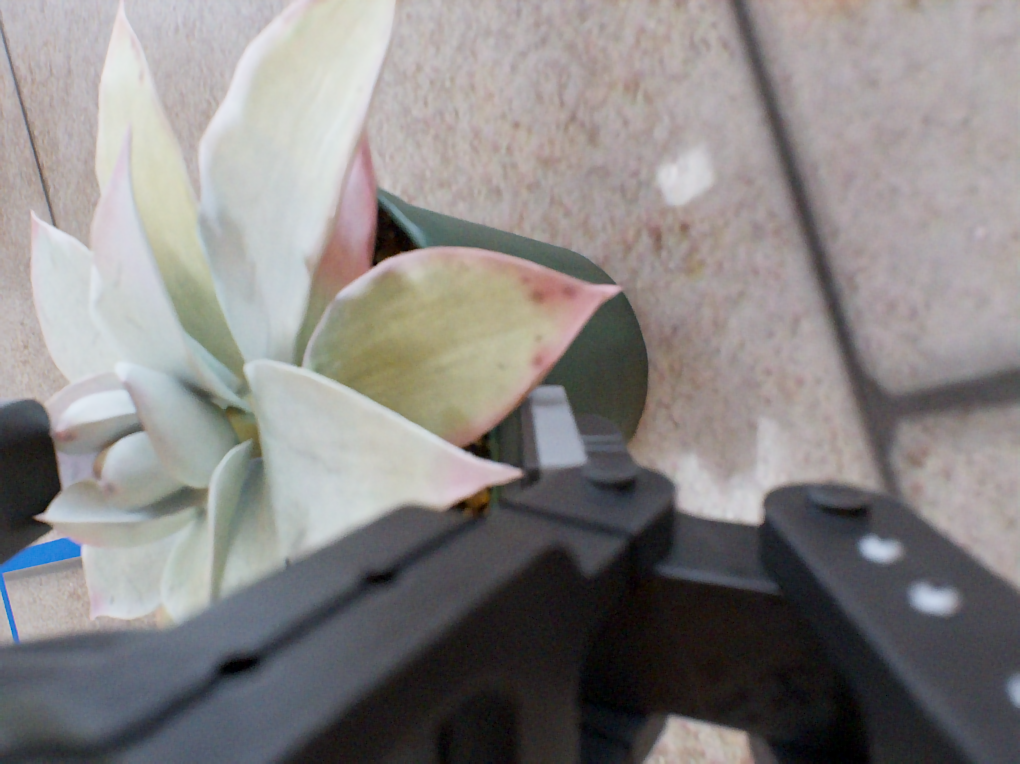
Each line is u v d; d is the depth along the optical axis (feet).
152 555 0.425
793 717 0.185
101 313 0.384
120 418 0.350
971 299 0.470
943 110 0.464
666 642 0.193
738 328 0.568
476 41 0.681
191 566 0.367
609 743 0.191
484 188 0.701
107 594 0.444
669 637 0.192
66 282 0.450
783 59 0.518
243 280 0.366
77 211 1.254
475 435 0.320
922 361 0.493
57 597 1.601
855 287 0.511
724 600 0.184
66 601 1.570
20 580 1.740
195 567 0.361
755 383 0.566
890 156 0.486
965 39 0.452
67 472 0.394
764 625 0.182
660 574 0.189
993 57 0.444
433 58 0.716
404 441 0.272
